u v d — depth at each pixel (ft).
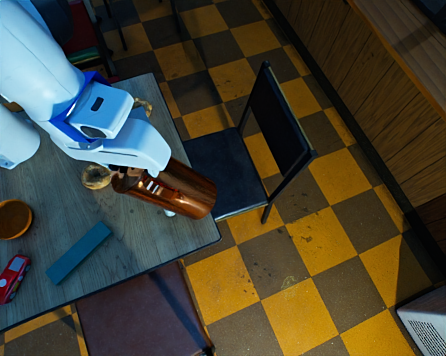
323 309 5.011
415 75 3.768
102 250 2.864
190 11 7.660
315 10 6.097
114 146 1.343
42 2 1.217
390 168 5.664
